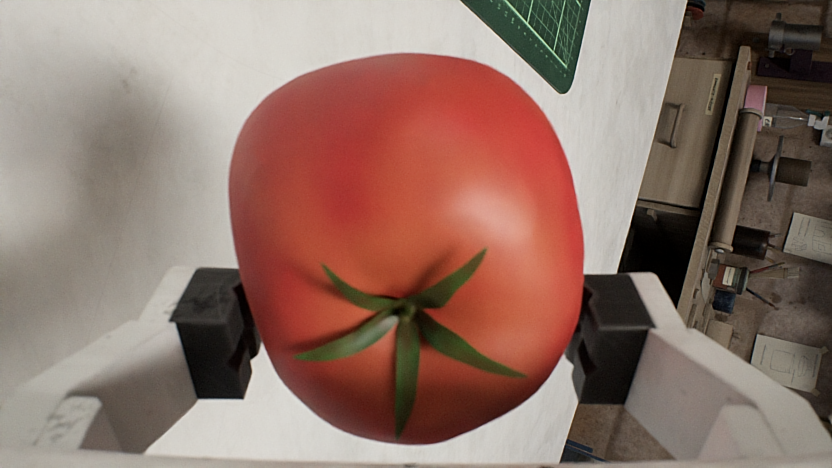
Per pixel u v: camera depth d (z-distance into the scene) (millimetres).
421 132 70
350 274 73
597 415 2084
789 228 1921
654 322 90
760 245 1819
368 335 78
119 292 181
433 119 71
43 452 58
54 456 57
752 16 2168
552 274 79
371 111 72
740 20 2188
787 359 1818
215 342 91
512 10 347
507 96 79
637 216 1665
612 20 508
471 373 79
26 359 160
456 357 76
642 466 58
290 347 80
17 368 158
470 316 78
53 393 73
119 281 180
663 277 2055
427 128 71
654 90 679
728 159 1487
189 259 201
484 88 77
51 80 151
